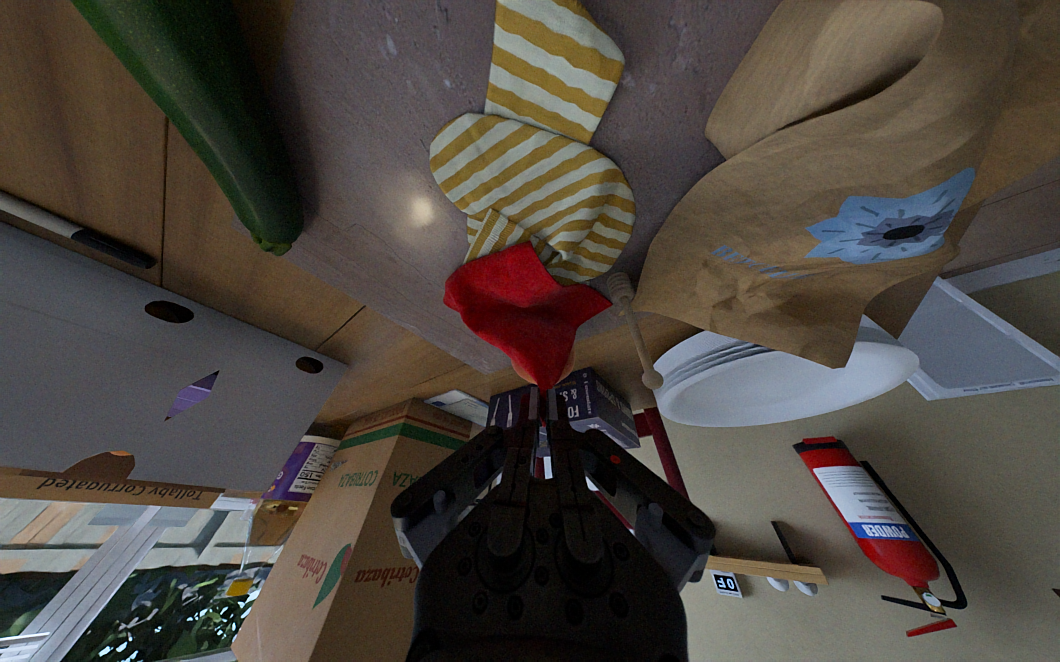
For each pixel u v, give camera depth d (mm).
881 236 134
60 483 508
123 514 561
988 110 85
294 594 345
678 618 64
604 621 63
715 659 895
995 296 957
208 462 246
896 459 893
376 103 134
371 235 199
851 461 865
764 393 292
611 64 111
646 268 193
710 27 108
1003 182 132
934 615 664
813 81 93
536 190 160
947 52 70
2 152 166
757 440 1144
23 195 190
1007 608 664
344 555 325
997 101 85
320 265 226
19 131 156
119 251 217
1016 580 675
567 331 234
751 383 275
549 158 146
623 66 112
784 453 1070
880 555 740
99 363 220
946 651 680
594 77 114
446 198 172
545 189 160
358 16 111
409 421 447
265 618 358
